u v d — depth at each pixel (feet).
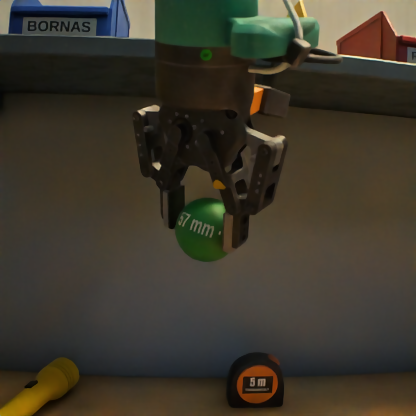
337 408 1.948
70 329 2.171
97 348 2.188
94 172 2.142
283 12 2.288
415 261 2.318
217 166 1.179
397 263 2.308
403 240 2.305
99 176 2.145
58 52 1.396
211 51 1.024
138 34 2.227
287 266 2.253
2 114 2.086
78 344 2.179
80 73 1.664
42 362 2.167
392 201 2.287
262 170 1.121
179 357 2.228
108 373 2.200
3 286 2.130
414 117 2.266
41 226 2.132
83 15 1.496
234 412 1.901
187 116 1.203
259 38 0.891
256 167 1.128
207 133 1.160
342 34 2.322
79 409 1.844
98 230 2.159
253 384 1.925
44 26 1.489
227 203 1.224
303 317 2.276
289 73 1.530
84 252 2.158
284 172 2.226
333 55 1.187
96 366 2.193
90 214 2.151
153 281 2.196
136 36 2.227
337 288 2.284
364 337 2.314
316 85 1.692
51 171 2.123
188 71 1.050
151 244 2.185
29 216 2.124
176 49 1.040
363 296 2.300
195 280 2.214
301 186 2.237
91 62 1.490
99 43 1.407
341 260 2.278
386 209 2.286
